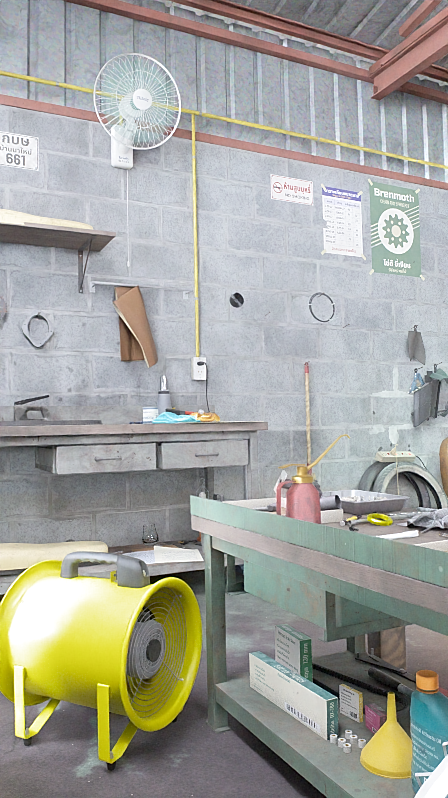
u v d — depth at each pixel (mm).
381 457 3967
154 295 3459
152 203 3478
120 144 3326
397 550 989
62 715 1743
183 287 3537
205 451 2933
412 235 4290
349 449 3984
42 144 3227
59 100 3331
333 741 1322
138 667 1525
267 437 3730
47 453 2845
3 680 1603
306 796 1335
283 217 3845
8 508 3081
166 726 1669
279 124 3929
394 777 1180
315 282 3927
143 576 1580
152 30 3582
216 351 3609
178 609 1709
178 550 3109
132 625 1438
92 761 1496
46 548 2776
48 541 3156
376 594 1072
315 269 3931
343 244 4032
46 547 2795
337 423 3953
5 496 3077
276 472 3746
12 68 3231
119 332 3364
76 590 1609
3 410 3081
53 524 3172
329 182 4009
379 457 3984
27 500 3122
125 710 1417
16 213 2873
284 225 3849
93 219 3329
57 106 3274
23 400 2987
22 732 1556
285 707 1476
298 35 3915
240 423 2975
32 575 1704
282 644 1650
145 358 3277
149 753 1530
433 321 4340
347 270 4038
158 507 3420
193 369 3503
